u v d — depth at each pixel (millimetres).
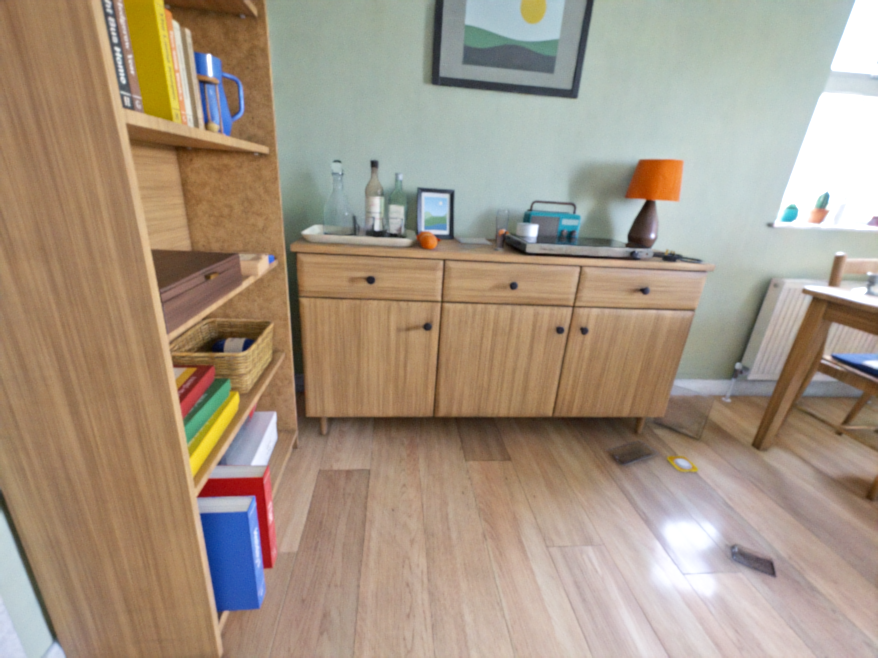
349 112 1645
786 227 1993
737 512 1462
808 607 1139
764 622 1089
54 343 629
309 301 1454
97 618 836
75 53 506
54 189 555
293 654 937
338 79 1601
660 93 1742
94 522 753
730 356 2267
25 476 705
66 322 619
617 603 1105
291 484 1440
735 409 2190
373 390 1607
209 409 950
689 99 1763
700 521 1408
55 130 532
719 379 2316
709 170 1882
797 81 1784
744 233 2012
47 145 537
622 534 1329
